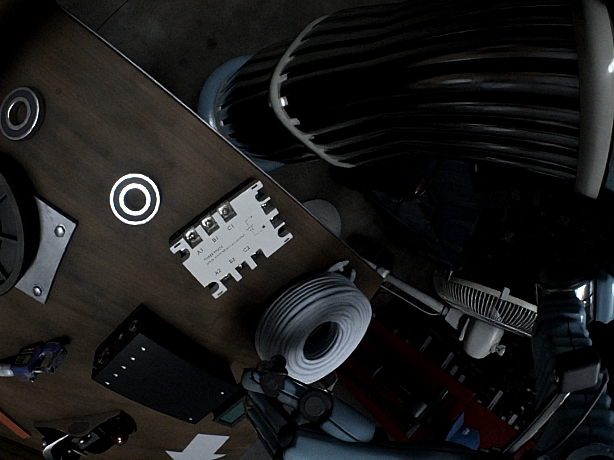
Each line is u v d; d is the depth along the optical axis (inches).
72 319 7.71
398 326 61.82
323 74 12.61
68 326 7.65
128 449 10.54
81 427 7.94
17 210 4.75
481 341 22.94
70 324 7.69
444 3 7.41
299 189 52.48
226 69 30.05
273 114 17.72
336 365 13.64
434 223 64.47
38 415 6.99
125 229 8.19
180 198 8.97
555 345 5.69
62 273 7.18
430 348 48.44
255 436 15.92
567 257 117.07
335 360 13.56
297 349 11.63
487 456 3.42
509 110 6.65
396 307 88.28
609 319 5.95
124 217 7.62
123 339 8.08
